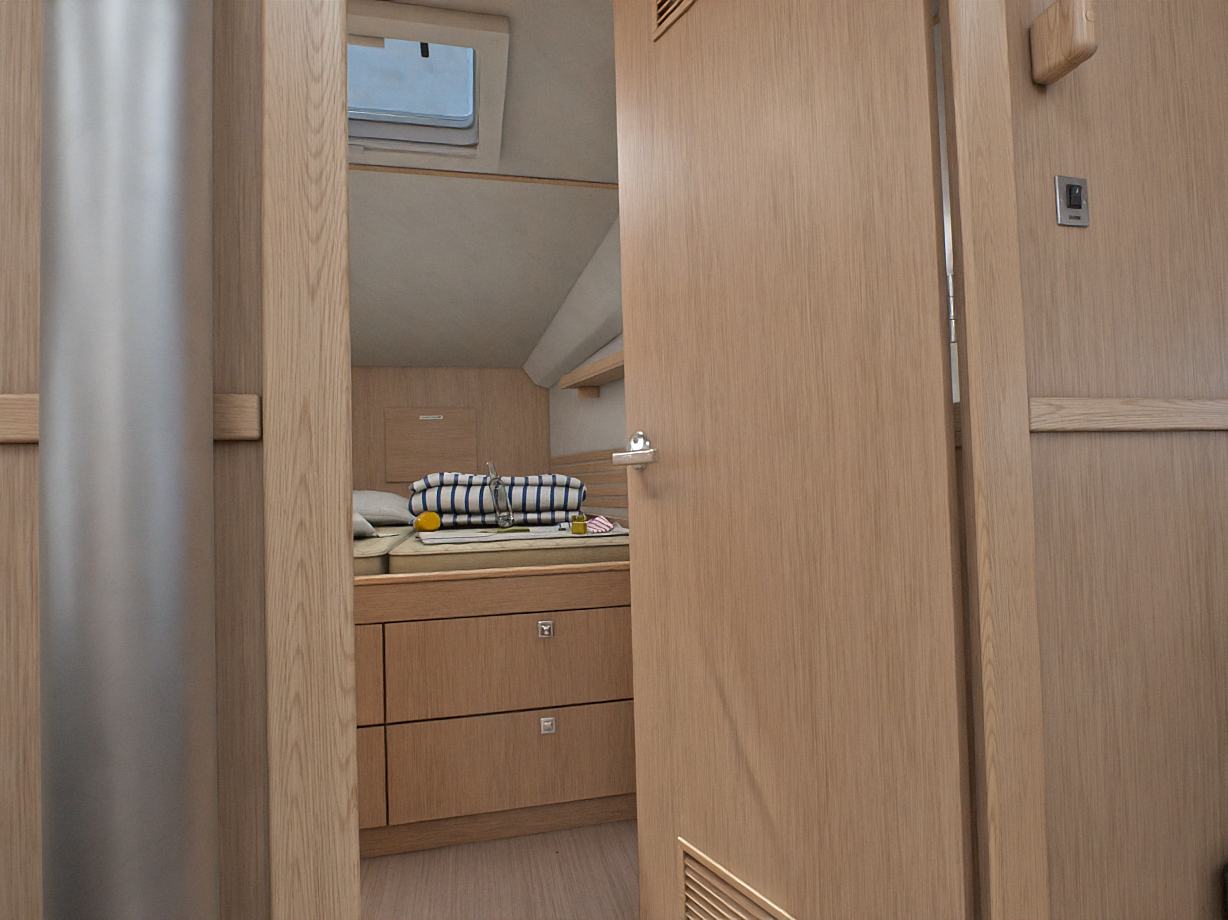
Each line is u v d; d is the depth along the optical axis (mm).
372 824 1484
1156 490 680
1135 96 695
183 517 392
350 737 482
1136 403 667
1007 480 622
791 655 815
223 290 486
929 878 659
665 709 1042
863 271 722
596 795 1603
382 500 2588
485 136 1820
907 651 679
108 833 358
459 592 1548
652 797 1074
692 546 981
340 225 494
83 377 363
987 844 625
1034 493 644
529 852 1499
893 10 686
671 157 1019
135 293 375
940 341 647
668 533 1032
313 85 493
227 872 471
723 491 921
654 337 1061
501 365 3545
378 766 1492
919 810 668
